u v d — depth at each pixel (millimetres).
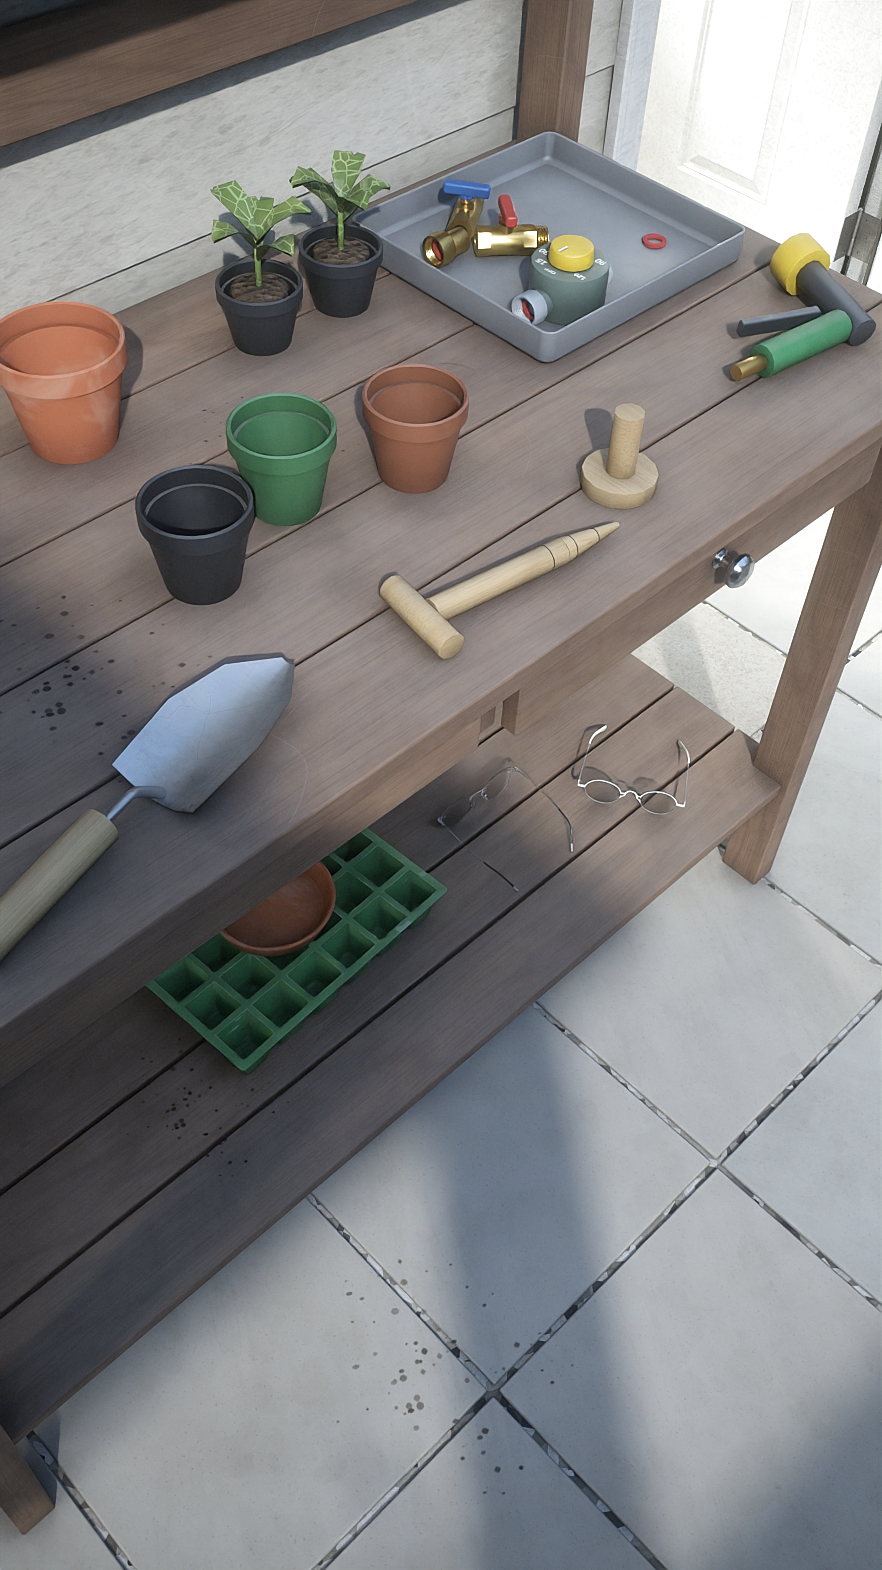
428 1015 1621
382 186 1316
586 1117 1782
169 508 1101
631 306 1372
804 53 2518
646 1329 1615
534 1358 1589
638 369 1336
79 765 996
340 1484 1497
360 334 1356
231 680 1031
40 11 1152
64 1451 1508
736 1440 1541
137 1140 1509
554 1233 1683
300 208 1250
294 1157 1503
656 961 1936
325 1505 1484
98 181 1284
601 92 1710
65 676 1050
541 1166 1737
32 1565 1437
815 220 2679
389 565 1145
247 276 1311
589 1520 1485
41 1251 1428
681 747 1887
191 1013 1577
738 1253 1676
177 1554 1449
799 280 1404
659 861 1777
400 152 1525
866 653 2342
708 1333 1615
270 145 1398
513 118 1628
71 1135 1510
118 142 1276
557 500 1208
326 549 1154
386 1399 1554
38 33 1117
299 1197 1479
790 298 1427
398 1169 1727
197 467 1091
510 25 1536
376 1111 1541
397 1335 1599
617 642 1235
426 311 1386
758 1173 1742
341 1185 1711
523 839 1791
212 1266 1425
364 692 1053
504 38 1540
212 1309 1610
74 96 1170
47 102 1156
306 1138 1518
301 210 1250
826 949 1960
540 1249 1670
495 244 1429
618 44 1671
